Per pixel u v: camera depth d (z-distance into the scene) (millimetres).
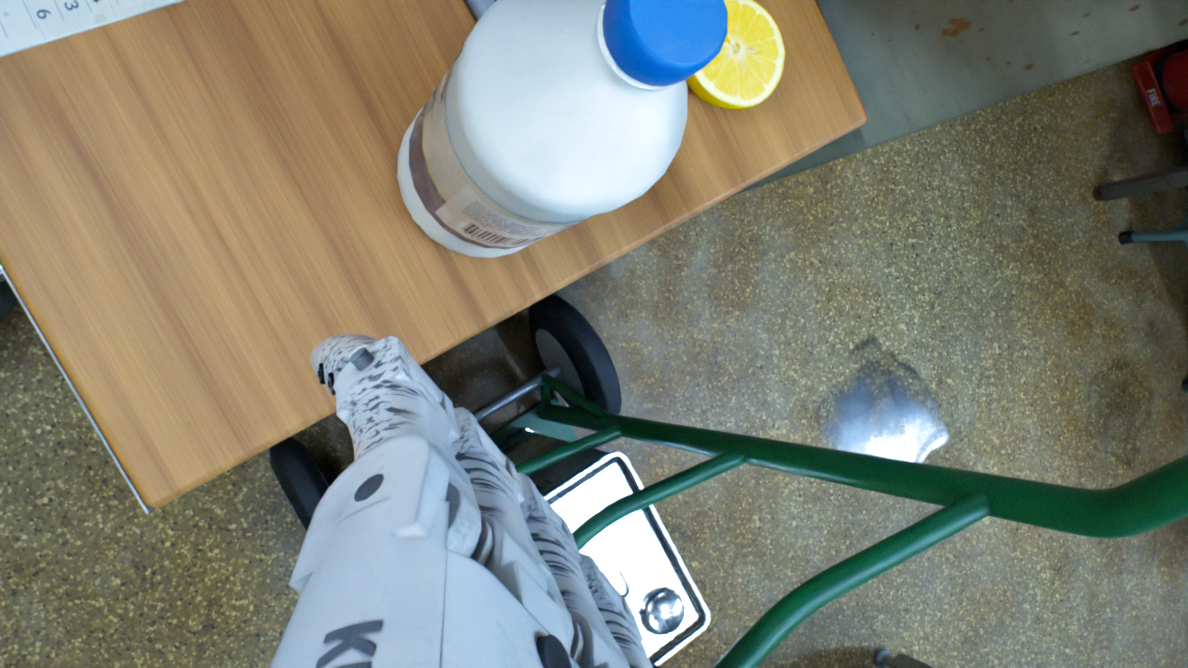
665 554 999
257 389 430
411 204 442
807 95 554
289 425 435
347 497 97
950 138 1625
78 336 403
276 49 439
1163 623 1785
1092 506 440
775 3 548
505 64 298
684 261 1415
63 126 404
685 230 1418
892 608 1538
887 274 1560
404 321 458
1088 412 1728
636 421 976
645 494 720
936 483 543
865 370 1535
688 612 1008
